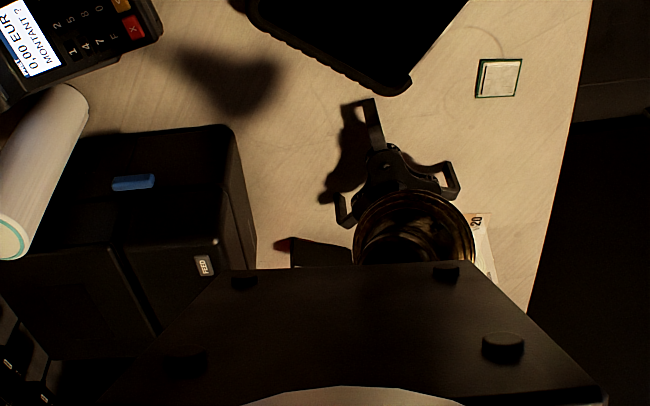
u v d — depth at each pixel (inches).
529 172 20.64
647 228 42.73
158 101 17.21
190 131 18.14
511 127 19.04
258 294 4.29
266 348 3.10
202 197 15.25
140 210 14.98
